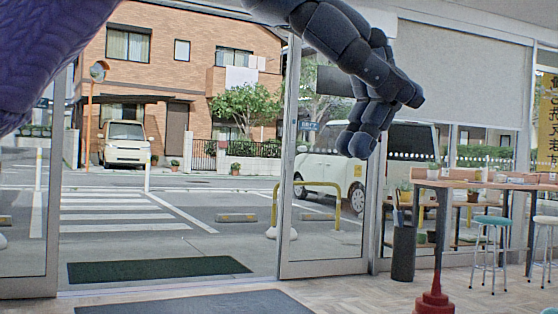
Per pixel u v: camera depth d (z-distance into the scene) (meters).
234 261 4.716
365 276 4.490
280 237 4.205
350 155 0.356
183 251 5.050
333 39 0.307
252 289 3.872
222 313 3.277
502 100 5.244
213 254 4.989
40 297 3.377
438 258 4.310
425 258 4.944
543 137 6.431
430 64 4.783
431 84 4.801
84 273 4.024
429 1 4.646
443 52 4.848
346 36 0.306
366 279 4.388
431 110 4.818
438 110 4.857
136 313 3.184
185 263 4.540
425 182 4.427
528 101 5.368
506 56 5.242
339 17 0.309
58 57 0.315
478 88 5.080
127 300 3.450
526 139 5.373
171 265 4.448
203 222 6.929
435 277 0.616
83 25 0.310
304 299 3.700
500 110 5.238
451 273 4.828
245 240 5.797
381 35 0.331
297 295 3.788
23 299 3.305
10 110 0.318
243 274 4.296
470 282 4.311
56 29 0.300
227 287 3.888
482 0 4.653
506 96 5.269
